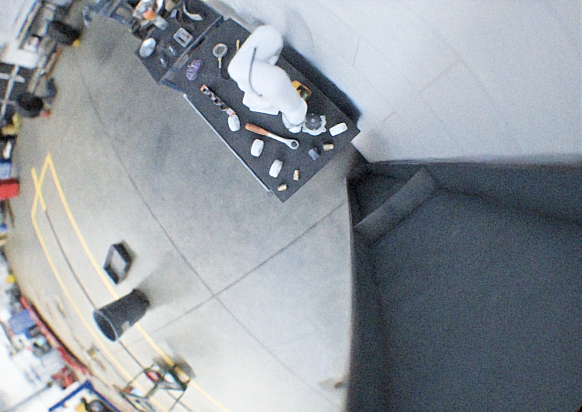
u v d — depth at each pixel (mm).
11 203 4401
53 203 3170
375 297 400
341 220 1882
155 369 2526
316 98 913
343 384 1972
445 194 535
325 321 1980
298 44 921
